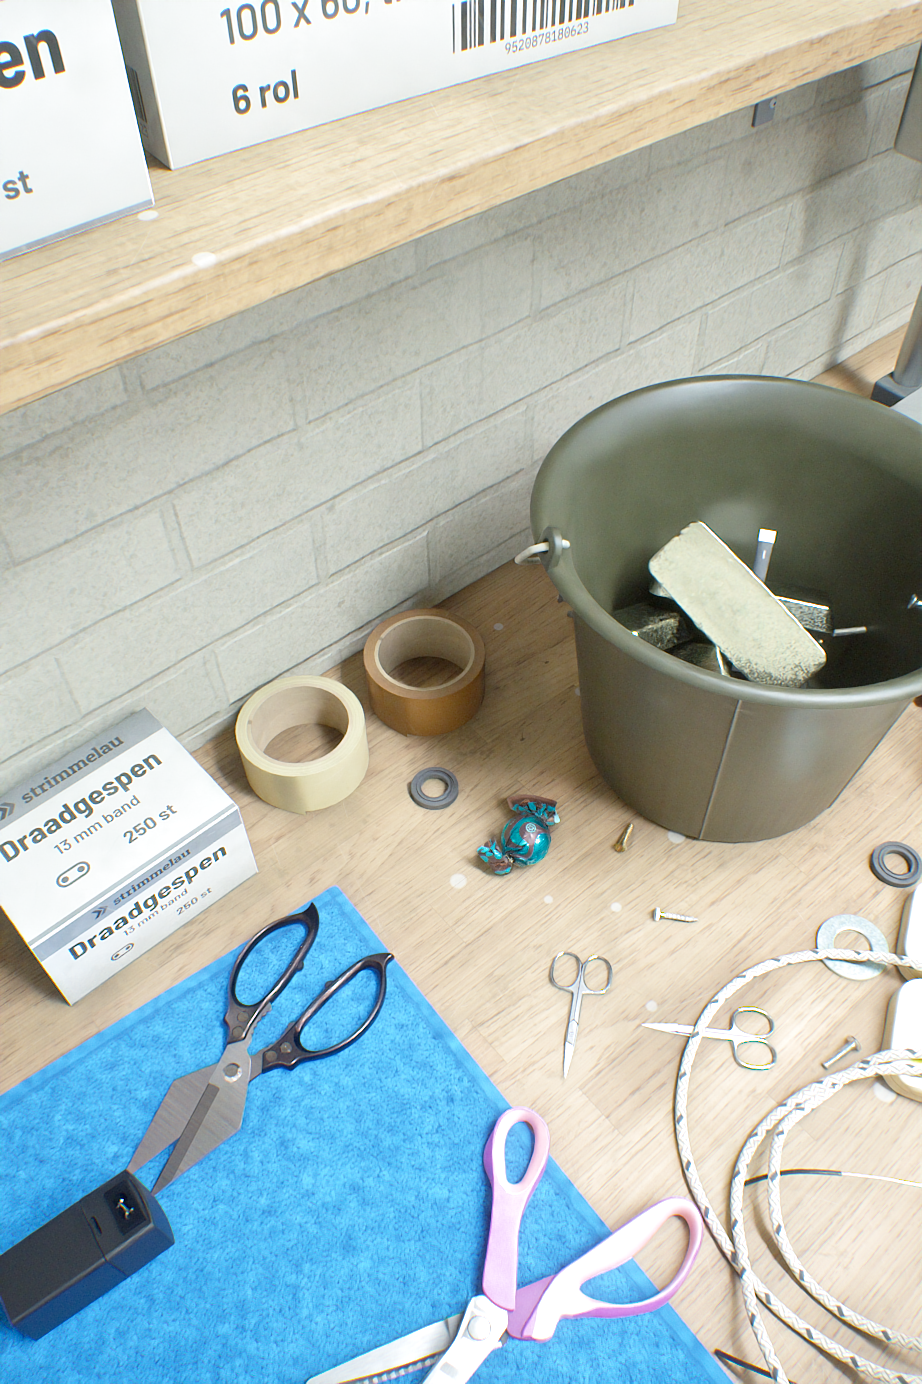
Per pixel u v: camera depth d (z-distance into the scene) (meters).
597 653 0.723
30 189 0.318
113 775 0.752
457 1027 0.727
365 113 0.393
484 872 0.804
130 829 0.724
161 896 0.735
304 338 0.700
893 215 1.109
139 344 0.326
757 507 0.858
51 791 0.744
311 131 0.383
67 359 0.313
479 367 0.830
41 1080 0.700
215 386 0.676
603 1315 0.605
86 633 0.728
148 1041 0.717
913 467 0.764
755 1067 0.704
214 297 0.334
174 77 0.344
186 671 0.818
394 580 0.922
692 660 0.796
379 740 0.883
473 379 0.833
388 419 0.798
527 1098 0.696
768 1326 0.608
